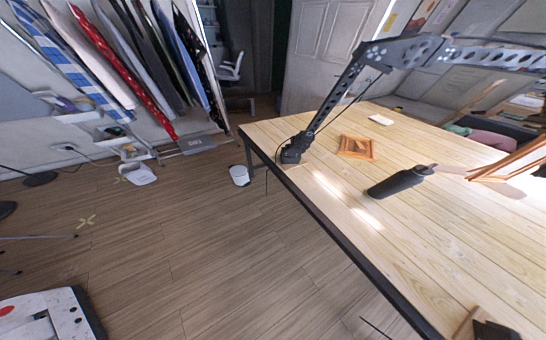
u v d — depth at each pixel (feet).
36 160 4.941
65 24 2.414
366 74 9.062
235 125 8.049
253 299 3.044
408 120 3.688
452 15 8.289
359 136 3.076
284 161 2.285
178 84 3.712
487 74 8.643
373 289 3.225
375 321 2.876
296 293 3.134
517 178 2.344
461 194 2.076
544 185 2.255
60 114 3.770
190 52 3.448
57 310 2.404
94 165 5.576
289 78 6.537
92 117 3.787
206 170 5.588
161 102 3.452
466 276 1.384
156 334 2.665
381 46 0.960
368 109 4.093
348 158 2.555
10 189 4.709
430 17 7.676
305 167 2.359
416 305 1.228
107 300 2.959
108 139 4.615
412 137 3.119
